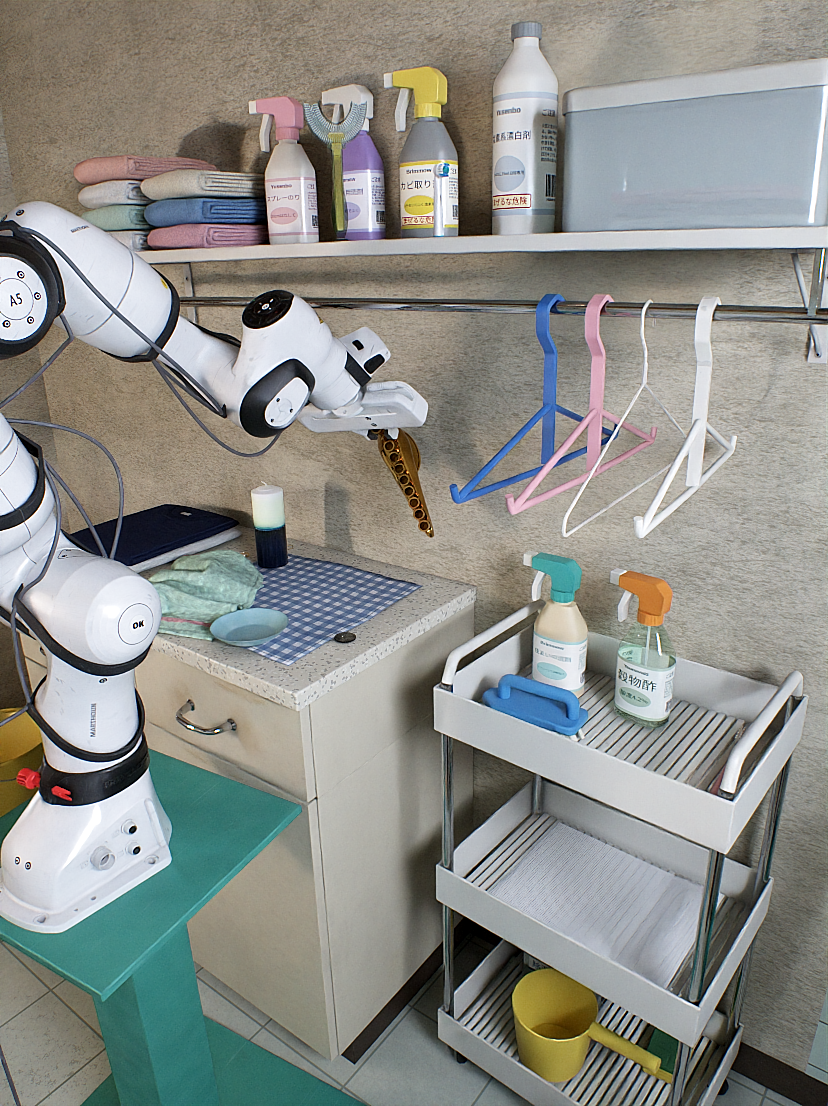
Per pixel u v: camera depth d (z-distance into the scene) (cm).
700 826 89.2
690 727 111.8
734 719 113.4
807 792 113.1
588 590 125.4
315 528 158.9
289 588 138.5
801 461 100.7
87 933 84.9
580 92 83.6
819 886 116.1
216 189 123.0
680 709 116.2
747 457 104.7
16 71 174.5
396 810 132.4
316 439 151.5
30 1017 148.5
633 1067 137.0
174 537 153.4
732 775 86.5
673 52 95.3
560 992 134.8
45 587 80.9
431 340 129.2
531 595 132.2
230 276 152.5
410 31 115.2
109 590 78.8
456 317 125.1
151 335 84.5
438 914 152.4
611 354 111.8
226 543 161.8
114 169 130.6
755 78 73.7
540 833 138.0
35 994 153.4
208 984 155.7
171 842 98.5
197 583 133.2
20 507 74.3
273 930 129.9
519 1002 132.4
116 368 183.7
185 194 122.9
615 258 107.4
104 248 77.6
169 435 178.9
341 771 117.7
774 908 121.7
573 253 110.7
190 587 134.4
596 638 125.5
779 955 123.6
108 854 89.9
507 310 93.9
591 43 100.7
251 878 129.0
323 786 114.9
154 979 102.2
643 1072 128.0
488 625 139.6
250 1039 144.1
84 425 199.1
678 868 127.6
